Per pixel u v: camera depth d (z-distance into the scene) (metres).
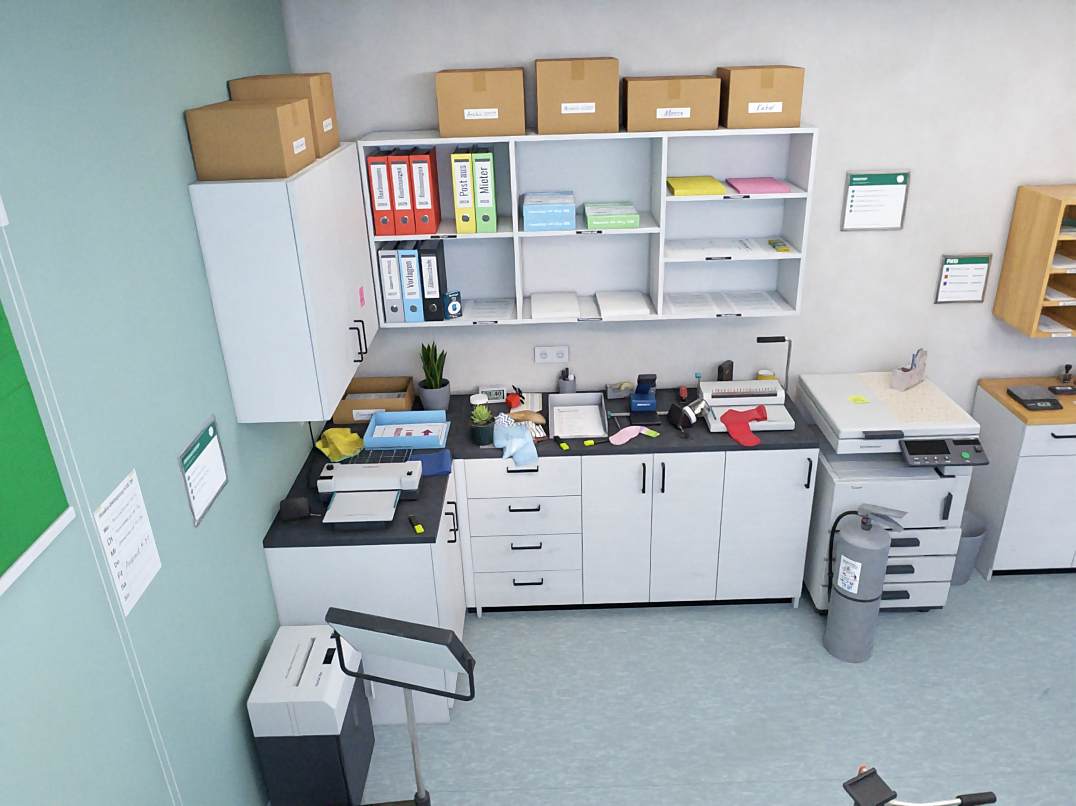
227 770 2.575
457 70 3.322
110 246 1.979
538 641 3.754
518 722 3.320
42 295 1.706
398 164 3.300
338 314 2.898
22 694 1.602
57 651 1.720
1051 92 3.515
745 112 3.249
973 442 3.390
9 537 1.552
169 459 2.252
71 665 1.768
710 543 3.726
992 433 3.964
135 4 2.134
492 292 3.848
